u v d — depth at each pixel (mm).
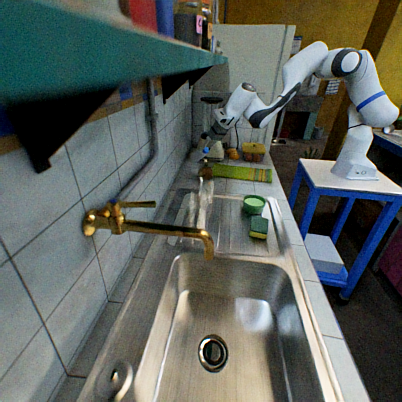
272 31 1376
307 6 4307
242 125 1578
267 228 841
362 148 1200
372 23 2435
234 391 600
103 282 569
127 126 613
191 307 776
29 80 65
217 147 1423
